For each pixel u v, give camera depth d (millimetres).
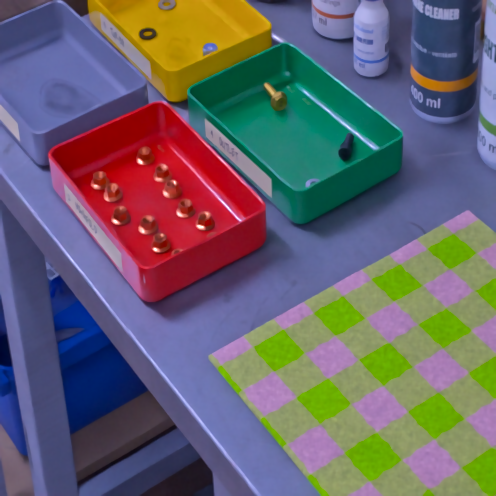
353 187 1198
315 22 1409
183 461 2026
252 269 1145
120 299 1125
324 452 987
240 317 1102
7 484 1947
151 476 1997
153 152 1269
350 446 990
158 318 1106
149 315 1109
